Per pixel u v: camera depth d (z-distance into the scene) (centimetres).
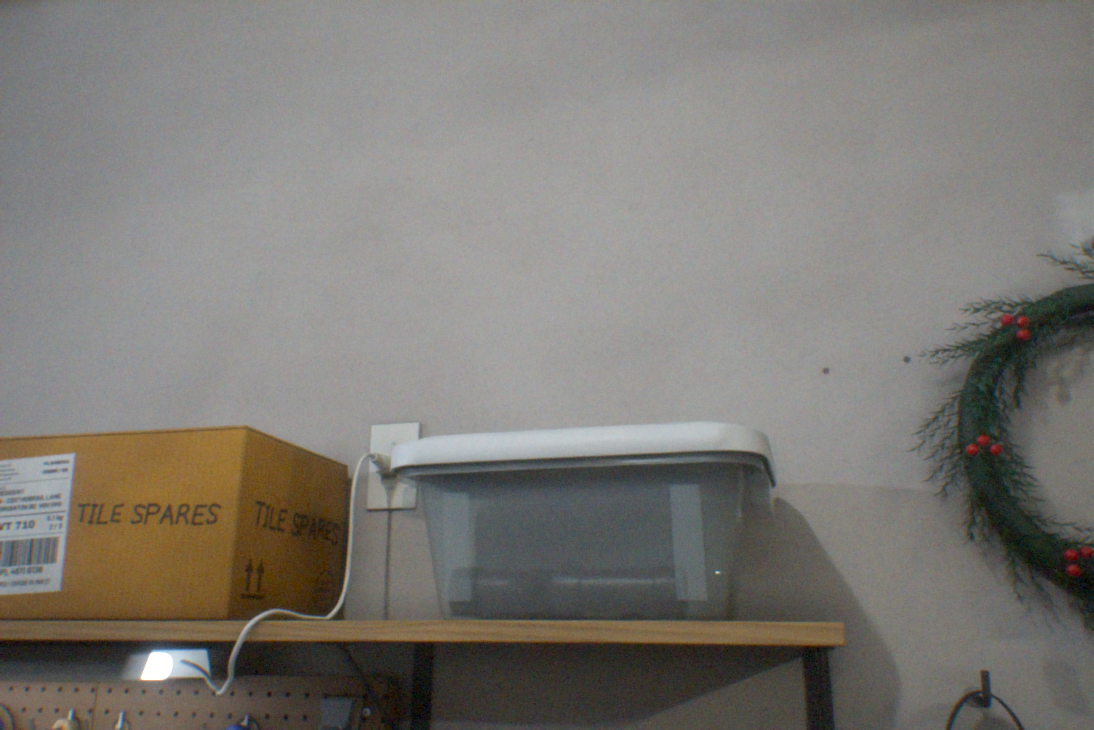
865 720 97.3
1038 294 104.6
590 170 124.1
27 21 161.2
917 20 117.7
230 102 144.0
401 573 115.2
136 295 138.3
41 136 152.7
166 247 139.4
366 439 121.7
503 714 107.2
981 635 96.7
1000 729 93.9
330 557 112.5
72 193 147.4
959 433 99.7
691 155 120.7
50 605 95.0
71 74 154.8
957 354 105.1
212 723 111.4
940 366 105.2
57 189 148.5
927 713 96.0
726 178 118.5
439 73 135.1
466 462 87.4
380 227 130.4
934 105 114.0
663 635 77.4
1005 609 96.8
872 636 99.3
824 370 108.4
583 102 127.3
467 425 118.5
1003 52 113.5
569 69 129.4
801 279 112.2
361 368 124.9
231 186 139.4
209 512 93.8
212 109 144.6
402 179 131.7
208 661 108.4
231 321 132.6
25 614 95.4
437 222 128.2
